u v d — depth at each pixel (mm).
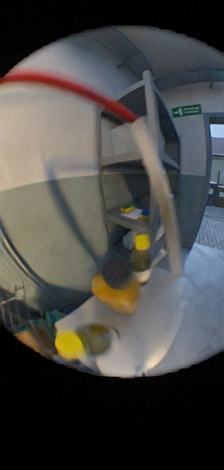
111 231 770
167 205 218
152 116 264
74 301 465
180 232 1296
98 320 116
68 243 459
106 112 459
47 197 345
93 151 505
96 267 668
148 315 132
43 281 301
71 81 55
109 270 96
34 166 268
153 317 125
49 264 352
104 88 386
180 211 1225
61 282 400
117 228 832
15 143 168
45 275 320
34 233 298
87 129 428
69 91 69
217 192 2667
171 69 385
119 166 700
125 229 945
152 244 449
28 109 145
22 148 201
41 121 221
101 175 562
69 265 462
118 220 580
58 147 335
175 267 244
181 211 1215
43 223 337
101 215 654
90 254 606
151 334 79
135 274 189
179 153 993
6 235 180
